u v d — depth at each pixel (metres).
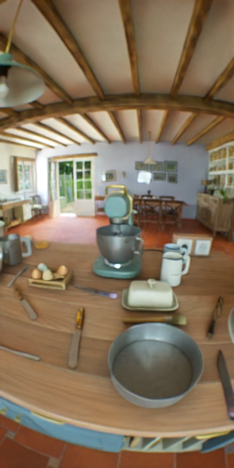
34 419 0.393
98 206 6.559
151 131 4.381
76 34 0.937
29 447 0.473
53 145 6.010
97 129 4.021
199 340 0.395
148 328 0.406
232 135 3.259
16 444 0.469
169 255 0.705
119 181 6.142
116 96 2.270
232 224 3.683
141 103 2.244
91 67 1.530
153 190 6.017
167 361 0.343
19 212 5.443
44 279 0.656
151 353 0.372
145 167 5.821
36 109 2.524
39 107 2.388
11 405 0.371
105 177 6.180
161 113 3.001
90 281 0.712
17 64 0.325
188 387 0.268
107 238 0.695
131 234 0.858
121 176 6.076
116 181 6.161
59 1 0.516
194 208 5.915
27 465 0.356
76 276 0.749
